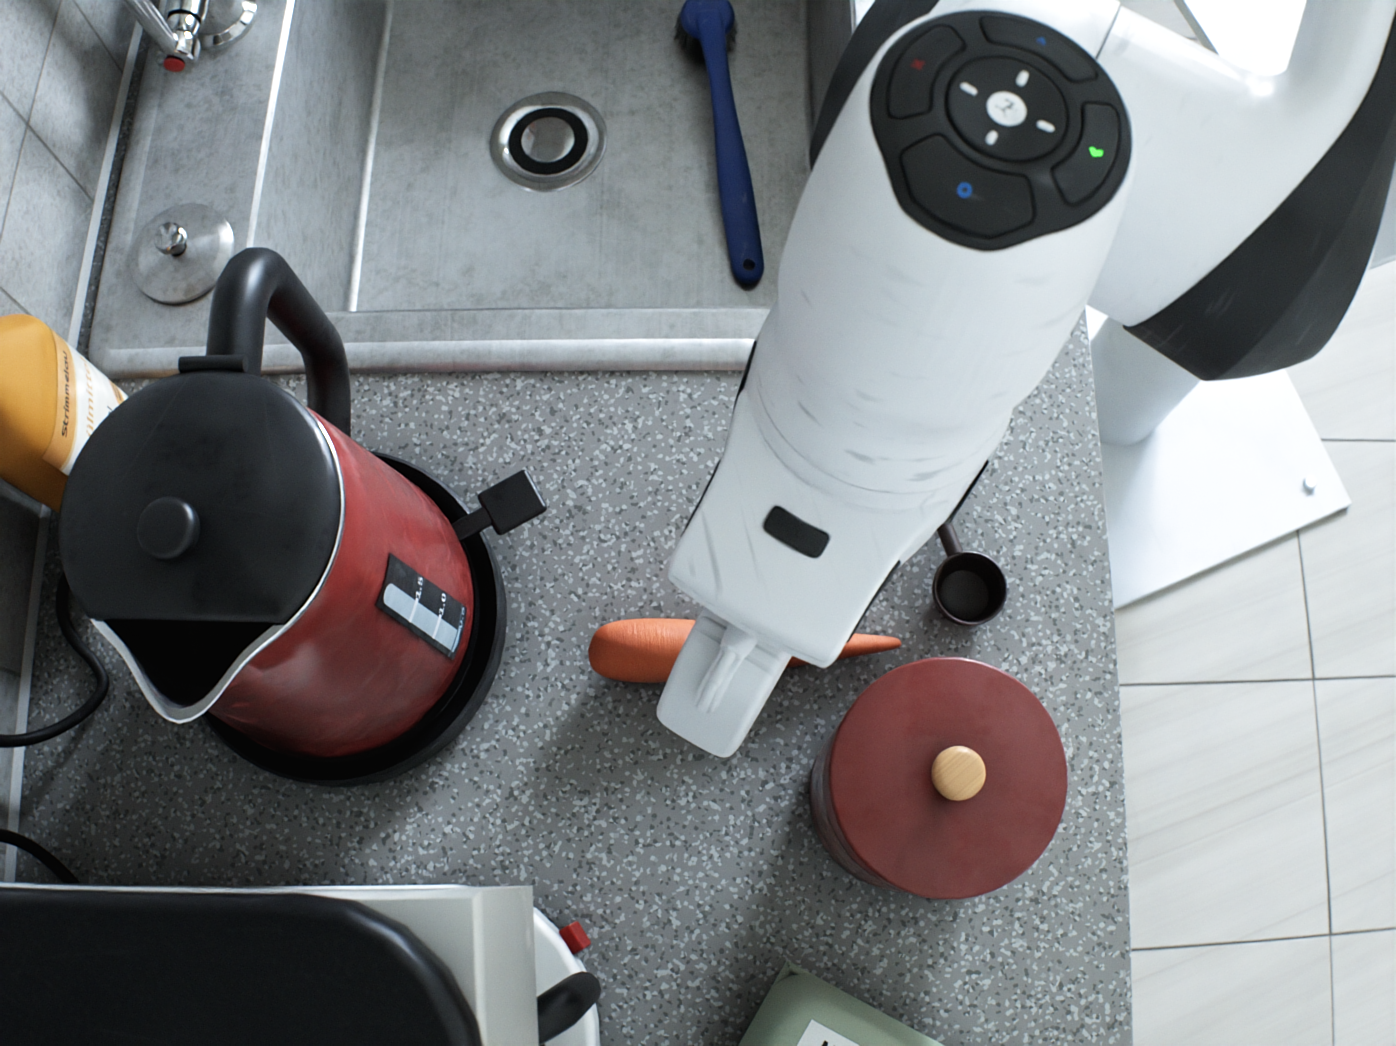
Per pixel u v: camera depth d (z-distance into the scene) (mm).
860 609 408
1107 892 634
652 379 716
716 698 440
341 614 494
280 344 723
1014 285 310
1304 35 377
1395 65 350
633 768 656
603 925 634
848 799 522
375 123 961
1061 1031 615
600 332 722
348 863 643
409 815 650
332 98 877
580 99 963
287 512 465
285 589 460
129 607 459
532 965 427
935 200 302
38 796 653
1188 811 1524
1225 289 370
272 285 526
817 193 334
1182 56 371
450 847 645
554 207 938
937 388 346
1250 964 1468
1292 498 1623
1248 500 1623
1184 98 363
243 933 315
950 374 340
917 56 310
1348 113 356
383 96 969
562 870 642
